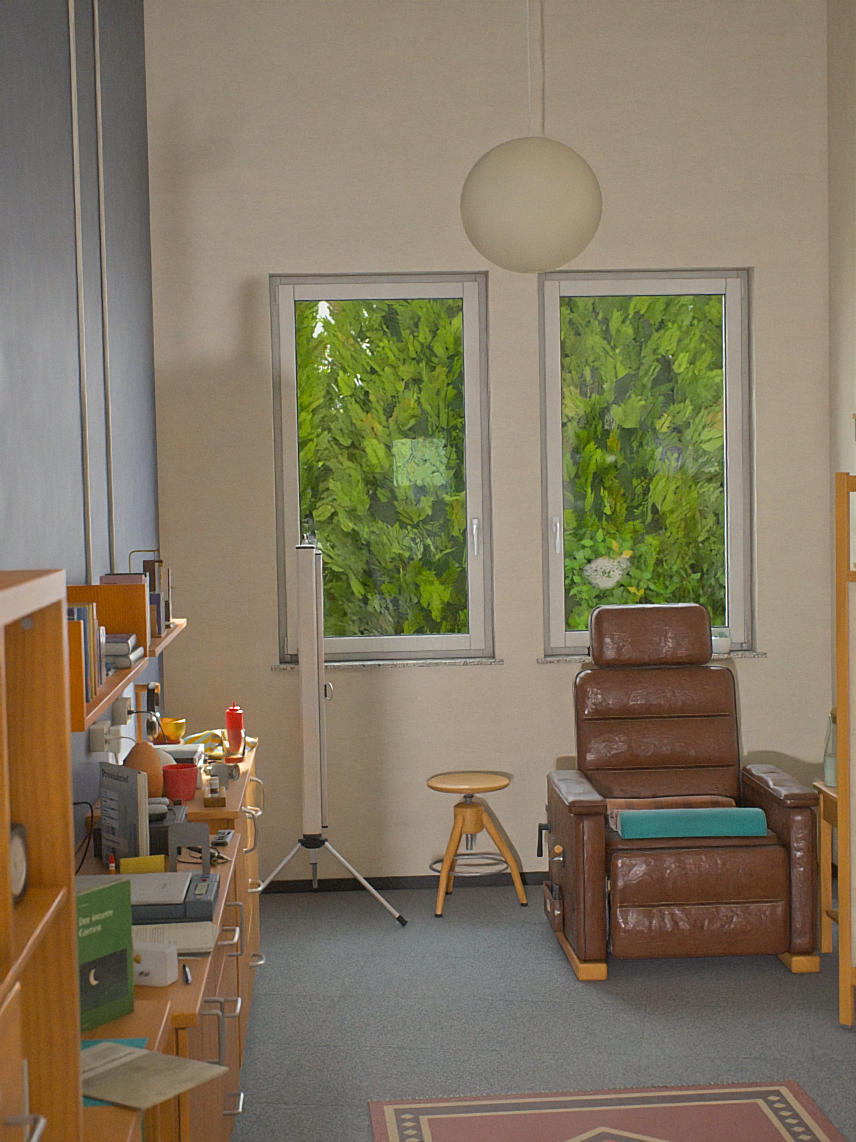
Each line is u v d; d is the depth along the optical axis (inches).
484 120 283.14
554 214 226.88
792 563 290.15
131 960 119.91
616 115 284.28
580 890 234.48
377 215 283.06
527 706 289.03
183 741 232.51
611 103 284.12
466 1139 179.20
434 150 282.97
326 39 281.00
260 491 284.57
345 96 281.69
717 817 236.96
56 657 87.97
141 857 163.52
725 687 262.55
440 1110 187.52
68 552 184.13
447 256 284.07
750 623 294.33
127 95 252.07
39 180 171.02
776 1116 183.82
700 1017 218.32
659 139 284.89
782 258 287.13
